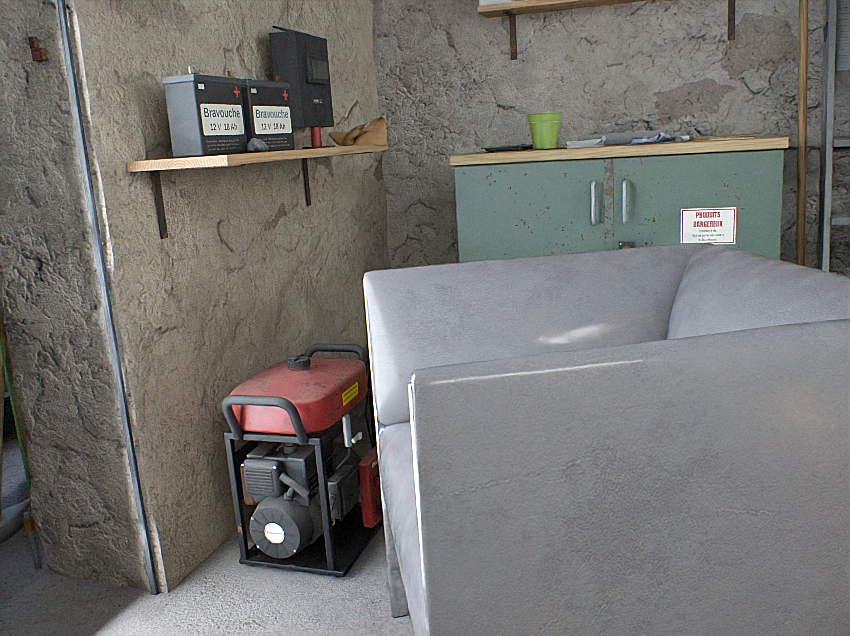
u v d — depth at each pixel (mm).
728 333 835
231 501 1956
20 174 1565
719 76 2526
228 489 1945
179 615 1629
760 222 2154
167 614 1635
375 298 1402
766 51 2470
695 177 2178
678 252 1467
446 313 1377
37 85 1503
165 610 1650
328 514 1687
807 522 868
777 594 886
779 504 857
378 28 2830
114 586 1756
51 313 1620
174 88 1540
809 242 2573
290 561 1767
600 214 2283
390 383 1422
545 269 1415
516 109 2753
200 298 1827
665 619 869
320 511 1797
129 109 1580
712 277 1316
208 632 1564
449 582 824
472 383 780
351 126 2685
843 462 858
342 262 2604
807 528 870
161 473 1696
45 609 1679
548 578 835
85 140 1489
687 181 2188
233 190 1965
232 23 1950
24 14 1473
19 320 1655
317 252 2425
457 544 814
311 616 1598
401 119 2889
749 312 1152
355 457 1994
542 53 2674
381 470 1367
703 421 823
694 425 822
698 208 2195
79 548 1772
